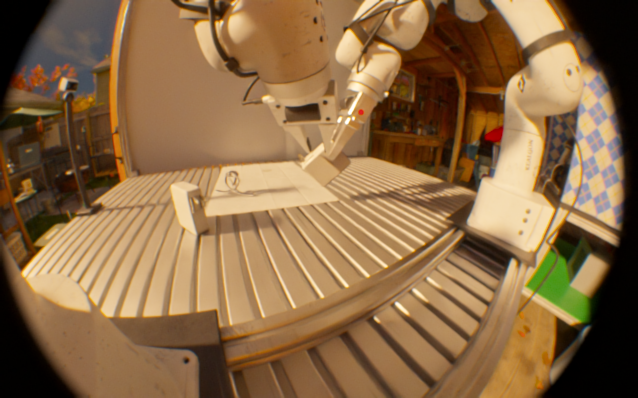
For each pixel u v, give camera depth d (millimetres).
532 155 142
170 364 57
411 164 3333
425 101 2868
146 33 383
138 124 502
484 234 200
